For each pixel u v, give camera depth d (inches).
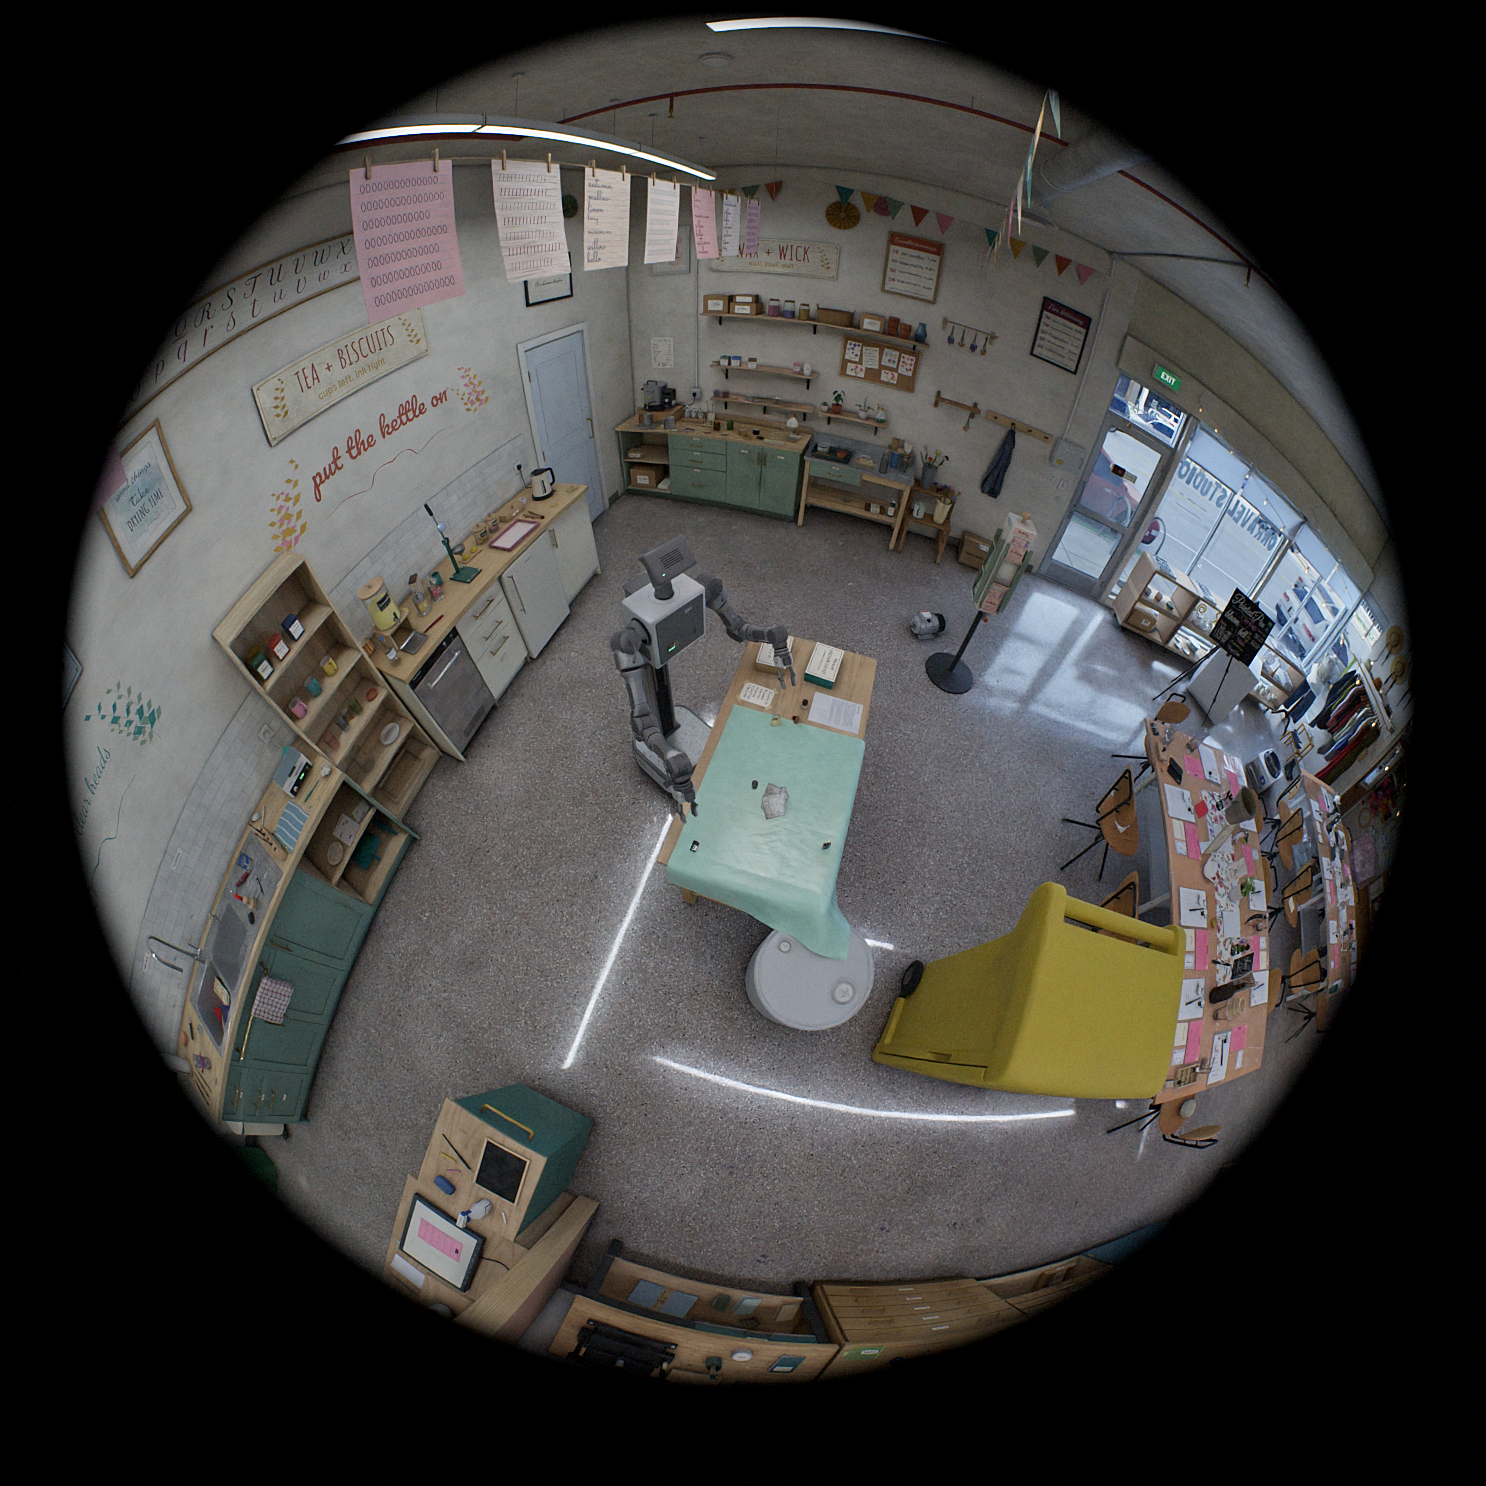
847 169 73.93
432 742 105.74
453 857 94.26
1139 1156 38.84
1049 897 45.59
